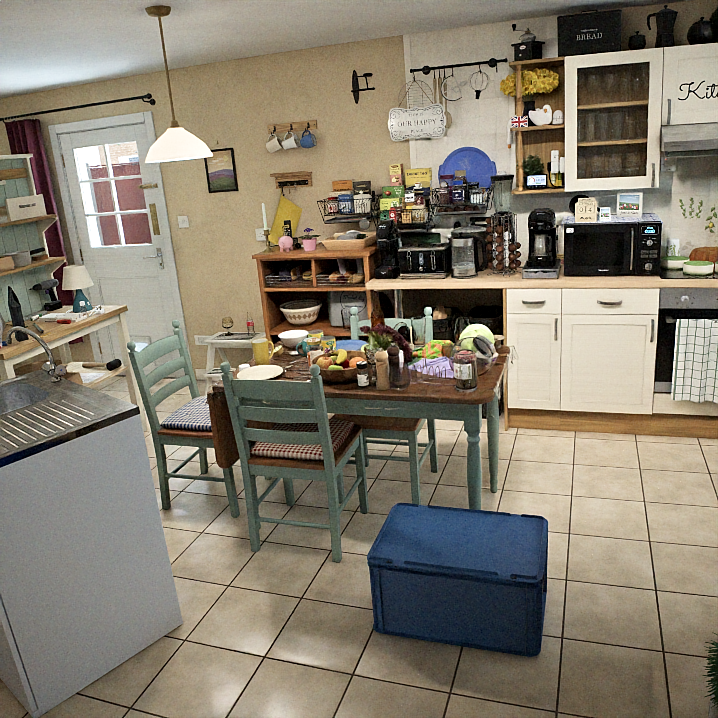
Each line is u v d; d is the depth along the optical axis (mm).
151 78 4590
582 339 3584
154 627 2376
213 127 4555
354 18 3338
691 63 3251
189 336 5182
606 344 3549
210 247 4866
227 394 2667
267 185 4562
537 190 3695
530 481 3305
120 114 4761
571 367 3652
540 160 3916
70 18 2730
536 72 3554
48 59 3628
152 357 3237
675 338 3382
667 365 3490
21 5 2428
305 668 2214
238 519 3186
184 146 2799
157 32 3224
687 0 3407
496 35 3783
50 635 2066
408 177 4110
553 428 3846
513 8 3378
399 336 2884
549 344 3653
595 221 3527
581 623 2305
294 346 3261
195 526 3153
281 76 4285
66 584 2087
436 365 2795
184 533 3100
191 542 3022
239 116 4468
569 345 3612
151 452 4014
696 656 2101
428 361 2811
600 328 3533
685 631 2213
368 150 4255
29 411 2244
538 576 2090
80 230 5212
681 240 3807
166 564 2379
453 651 2234
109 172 4960
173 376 5366
